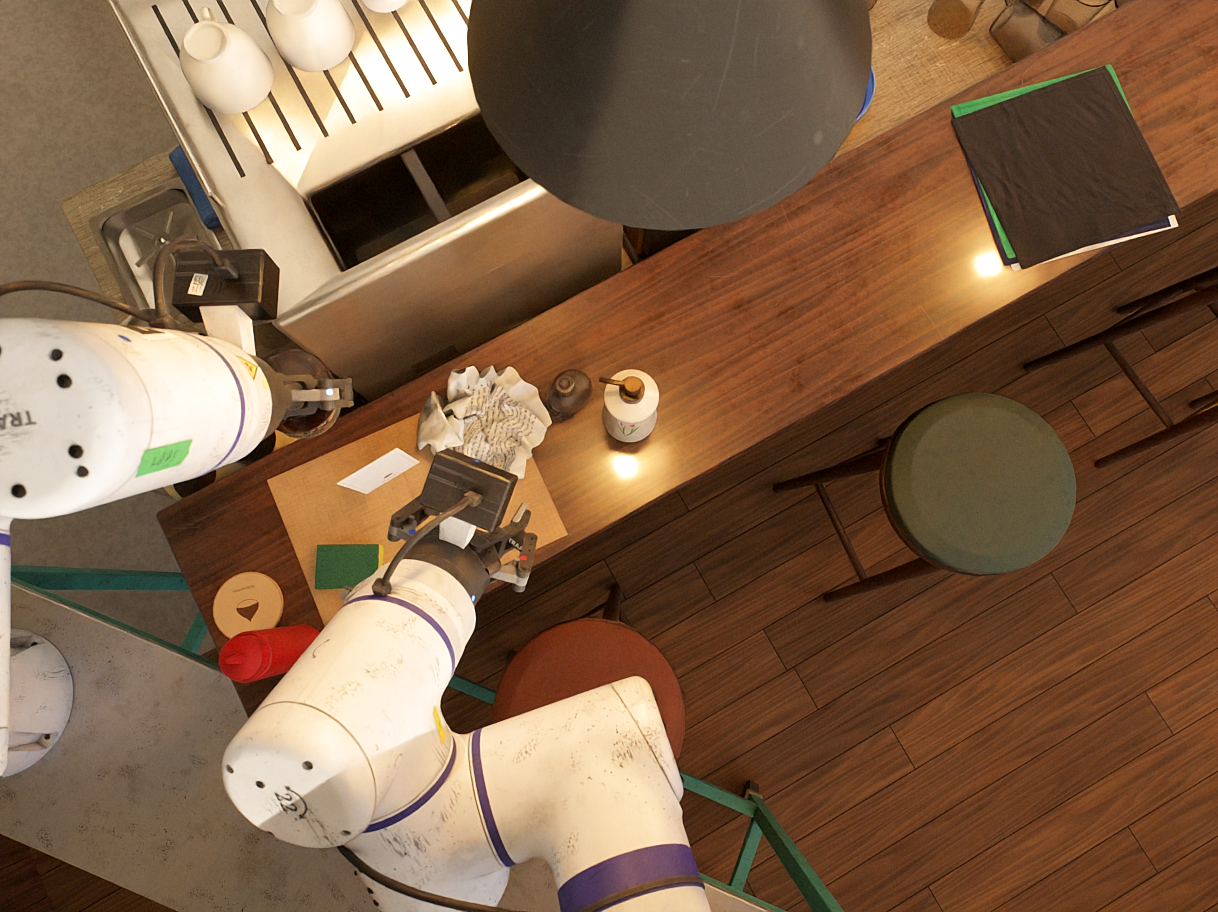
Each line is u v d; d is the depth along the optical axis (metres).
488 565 0.697
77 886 1.936
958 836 1.966
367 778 0.479
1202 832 1.972
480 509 0.635
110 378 0.388
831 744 2.001
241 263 0.602
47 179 2.257
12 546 2.077
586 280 1.183
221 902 1.065
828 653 2.040
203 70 0.848
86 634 1.124
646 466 1.069
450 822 0.554
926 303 1.112
